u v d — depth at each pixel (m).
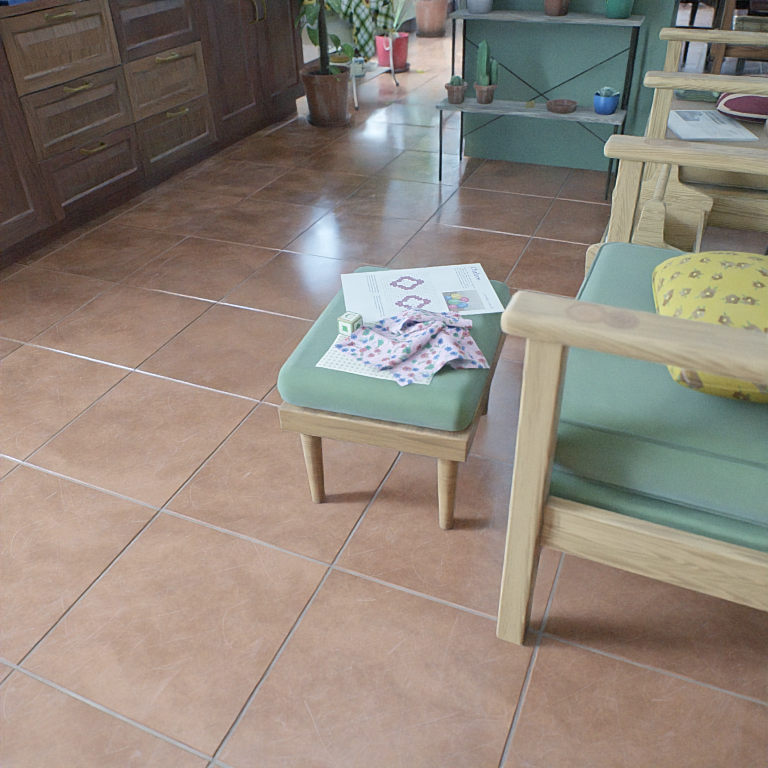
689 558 0.900
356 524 1.357
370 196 2.756
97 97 2.481
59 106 2.343
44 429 1.624
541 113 2.565
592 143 2.863
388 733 1.017
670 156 1.250
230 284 2.185
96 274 2.277
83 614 1.202
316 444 1.310
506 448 1.519
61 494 1.445
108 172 2.606
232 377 1.771
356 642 1.143
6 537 1.352
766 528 0.899
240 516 1.381
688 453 0.876
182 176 3.027
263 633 1.162
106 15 2.434
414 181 2.880
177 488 1.450
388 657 1.119
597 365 1.009
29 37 2.179
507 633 1.123
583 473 0.957
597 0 2.574
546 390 0.838
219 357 1.848
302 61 3.679
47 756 1.000
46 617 1.198
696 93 2.141
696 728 1.005
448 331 1.270
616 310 0.789
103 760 0.994
